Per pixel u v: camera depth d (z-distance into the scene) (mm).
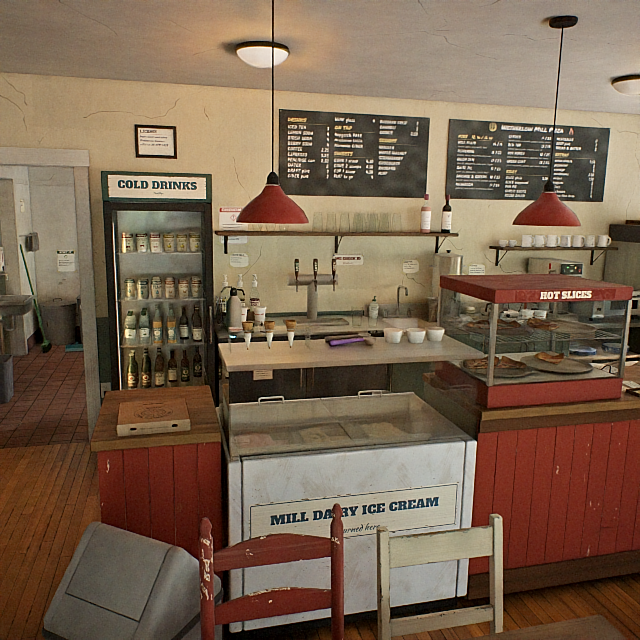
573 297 2585
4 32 2986
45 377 6118
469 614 1701
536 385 2620
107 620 1560
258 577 2396
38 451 4299
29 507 3509
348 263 4737
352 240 4712
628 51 3142
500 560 1710
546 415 2638
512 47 3103
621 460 2805
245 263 4533
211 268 3848
